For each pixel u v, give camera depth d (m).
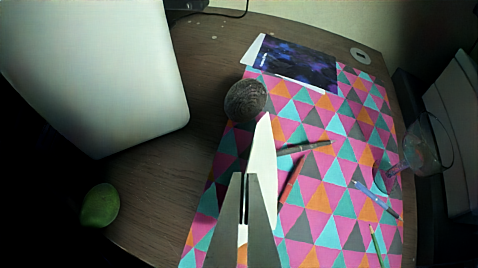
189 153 0.308
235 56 0.432
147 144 0.313
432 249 0.234
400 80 0.497
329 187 0.285
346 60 0.455
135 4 0.133
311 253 0.236
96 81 0.174
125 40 0.157
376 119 0.358
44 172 0.268
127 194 0.268
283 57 0.435
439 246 0.230
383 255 0.226
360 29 0.483
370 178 0.292
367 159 0.310
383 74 0.445
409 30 0.397
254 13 0.553
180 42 0.461
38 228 0.581
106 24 0.132
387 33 0.448
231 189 0.109
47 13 0.086
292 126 0.339
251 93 0.283
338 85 0.400
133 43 0.164
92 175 0.277
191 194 0.275
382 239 0.239
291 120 0.345
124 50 0.165
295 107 0.361
